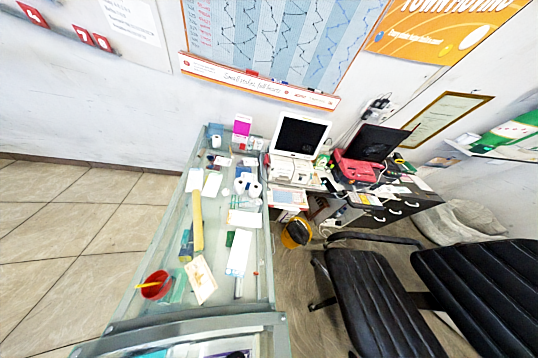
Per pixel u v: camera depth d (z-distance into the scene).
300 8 0.880
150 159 1.638
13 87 1.179
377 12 0.921
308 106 1.203
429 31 0.998
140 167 1.708
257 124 1.367
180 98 1.189
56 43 1.006
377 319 0.993
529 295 0.895
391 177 1.359
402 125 1.452
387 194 1.361
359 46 1.008
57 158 1.593
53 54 1.041
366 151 1.258
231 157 1.122
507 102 1.378
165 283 0.551
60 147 1.513
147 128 1.371
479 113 1.424
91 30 0.949
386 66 1.106
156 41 0.959
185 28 0.917
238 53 0.993
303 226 1.454
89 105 1.238
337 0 0.875
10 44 1.030
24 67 1.098
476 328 0.985
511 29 1.066
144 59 1.019
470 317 1.002
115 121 1.325
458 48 1.074
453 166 1.892
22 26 0.975
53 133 1.411
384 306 1.048
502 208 1.942
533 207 1.826
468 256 1.018
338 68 1.079
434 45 1.046
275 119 1.337
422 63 1.118
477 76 1.217
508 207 1.918
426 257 1.141
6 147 1.514
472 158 1.807
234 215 0.841
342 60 1.049
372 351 0.909
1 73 1.129
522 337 0.903
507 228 1.912
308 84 1.137
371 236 1.138
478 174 2.007
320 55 1.021
